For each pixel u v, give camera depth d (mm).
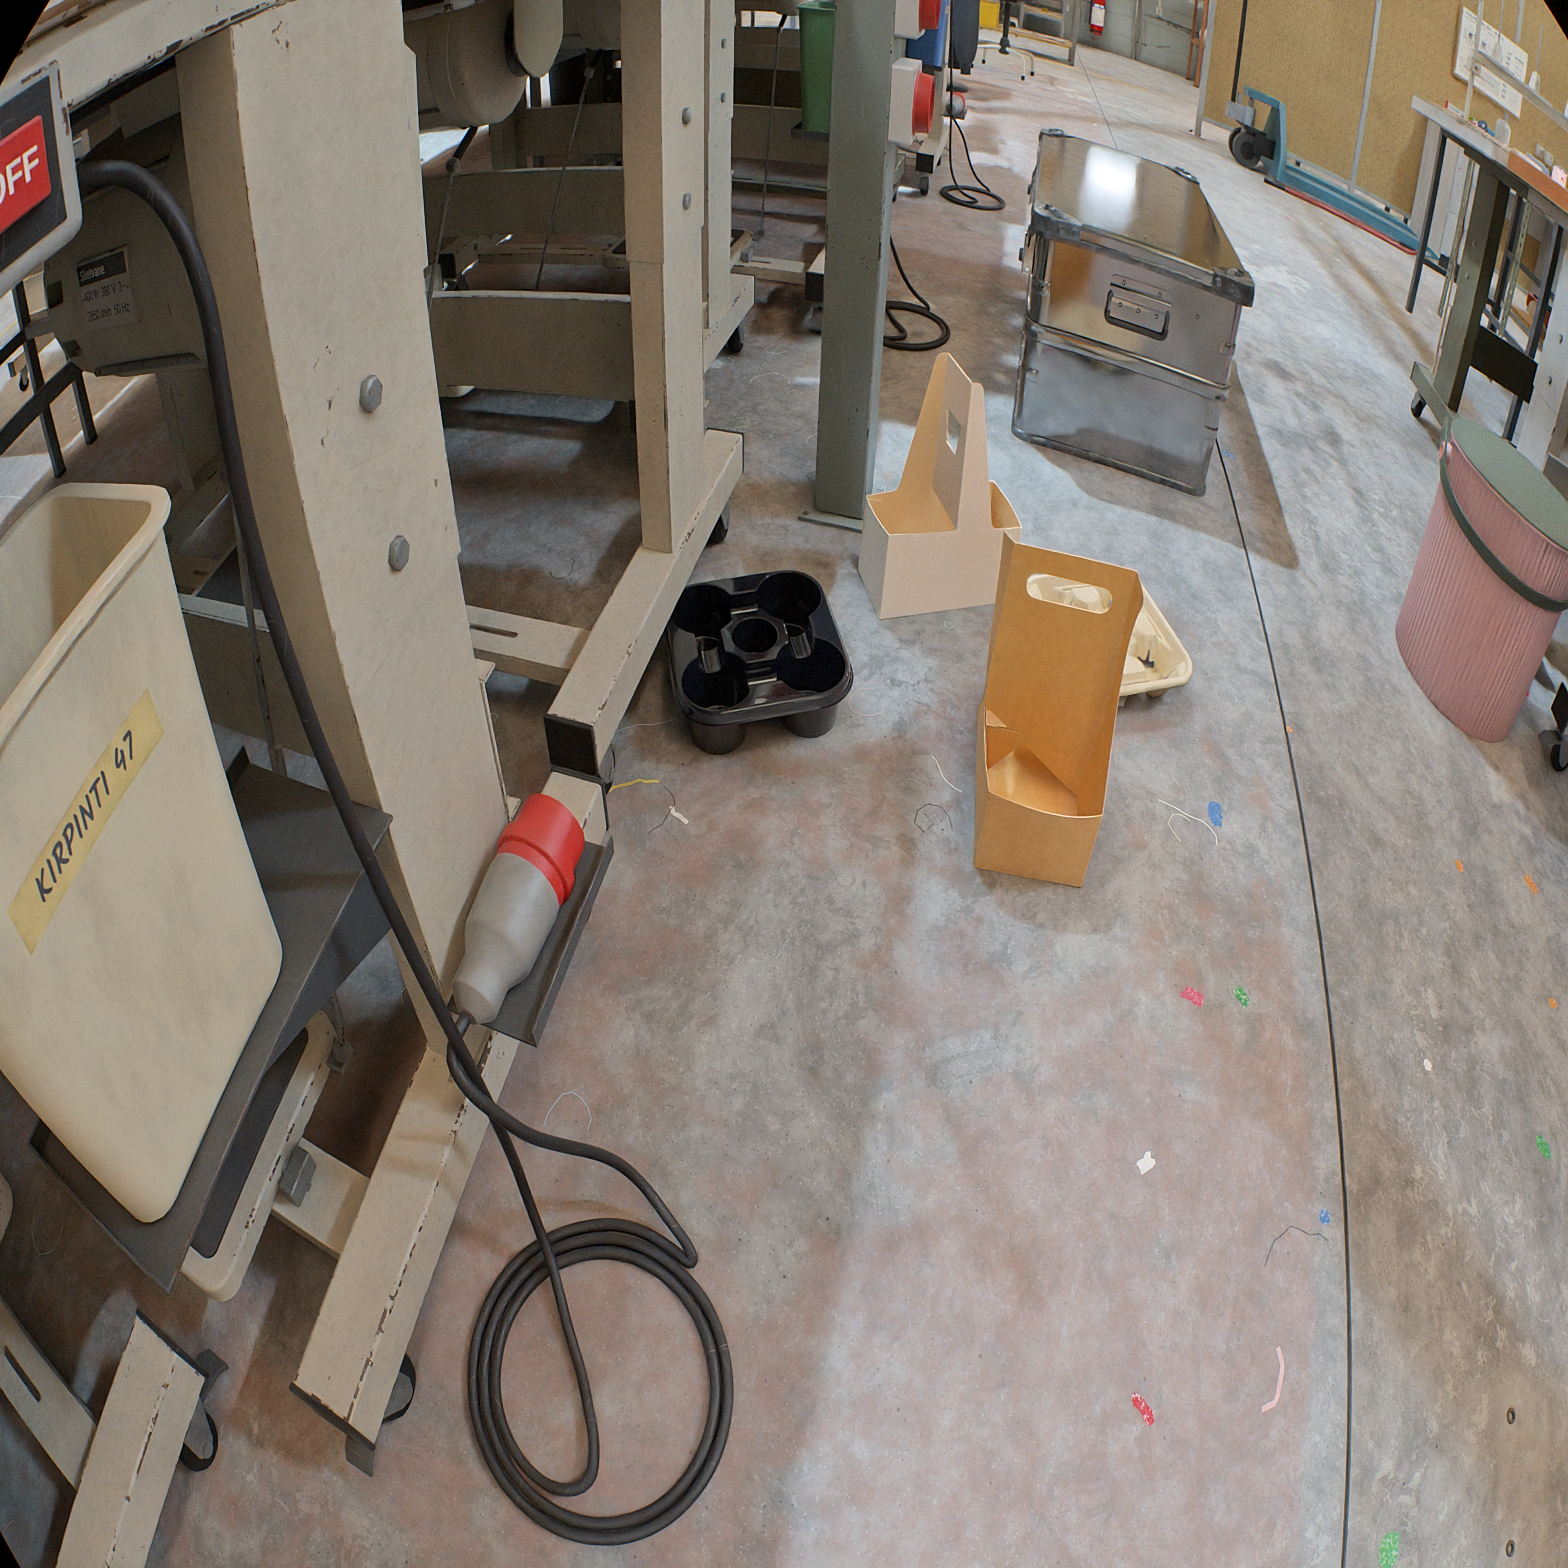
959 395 1074
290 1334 617
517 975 588
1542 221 3526
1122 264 1296
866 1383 646
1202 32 6452
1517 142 3357
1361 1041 827
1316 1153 753
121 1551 379
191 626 653
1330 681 1192
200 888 337
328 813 483
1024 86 4494
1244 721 1122
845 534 1317
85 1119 265
